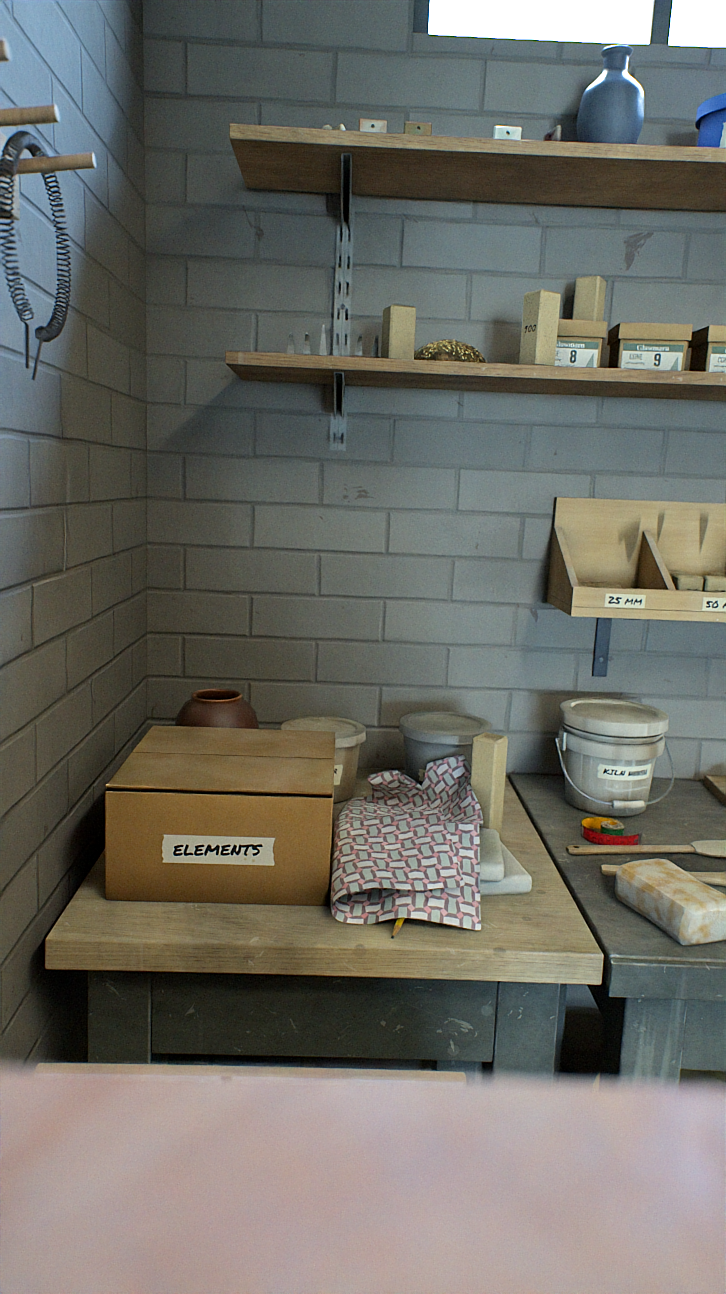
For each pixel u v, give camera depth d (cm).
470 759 138.0
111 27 121.6
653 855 127.5
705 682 158.6
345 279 144.3
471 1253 16.3
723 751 160.9
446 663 157.1
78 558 113.4
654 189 134.5
